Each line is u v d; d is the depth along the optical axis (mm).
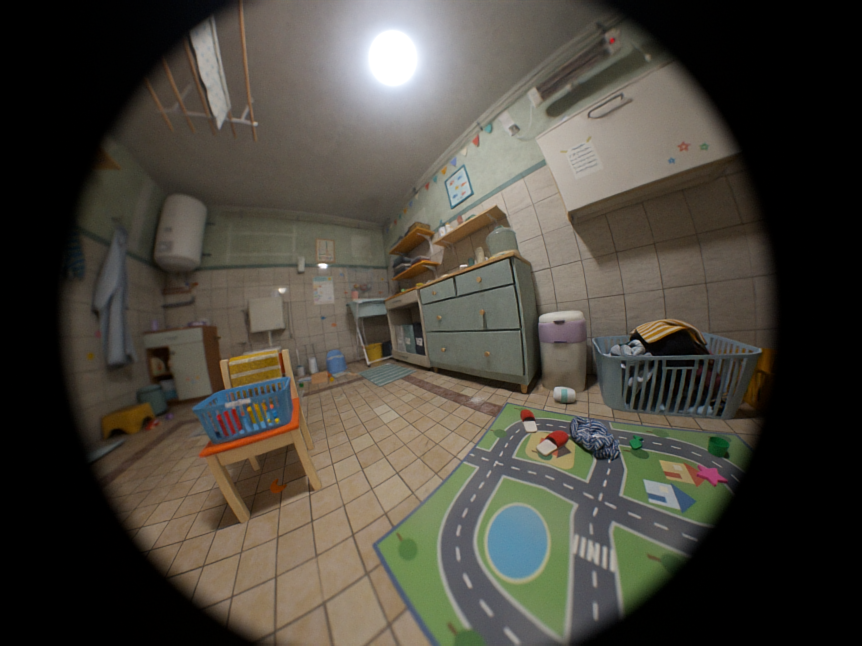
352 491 372
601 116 357
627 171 370
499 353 885
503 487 327
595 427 359
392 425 740
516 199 994
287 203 1683
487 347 949
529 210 939
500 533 212
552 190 784
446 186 1490
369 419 809
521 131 806
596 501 191
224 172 907
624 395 399
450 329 1191
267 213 1606
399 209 2221
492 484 346
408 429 696
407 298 1613
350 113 879
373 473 449
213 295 1231
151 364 632
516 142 863
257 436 298
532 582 106
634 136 293
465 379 1183
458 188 1386
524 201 951
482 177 1168
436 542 219
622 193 424
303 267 1889
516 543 181
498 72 617
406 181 1845
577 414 503
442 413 794
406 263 2000
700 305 286
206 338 1035
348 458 521
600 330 696
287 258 1820
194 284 1050
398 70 599
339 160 1326
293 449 547
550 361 741
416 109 938
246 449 275
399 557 192
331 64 499
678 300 366
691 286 313
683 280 340
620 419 374
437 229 1713
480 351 993
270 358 507
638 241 482
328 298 2154
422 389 1134
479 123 1013
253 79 403
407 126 1094
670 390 268
